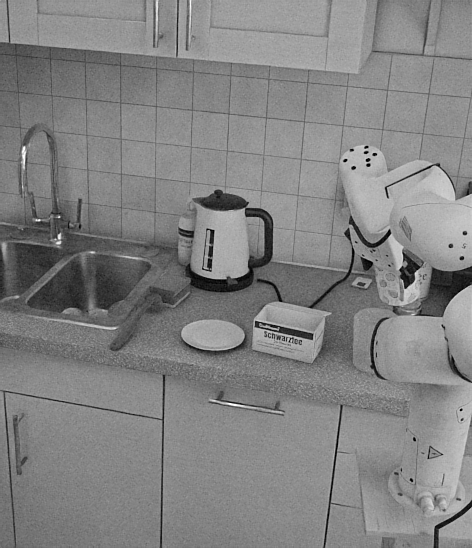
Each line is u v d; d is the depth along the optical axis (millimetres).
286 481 1924
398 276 1523
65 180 2399
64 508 2124
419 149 2122
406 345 1151
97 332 1920
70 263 2290
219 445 1929
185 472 1984
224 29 1800
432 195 1126
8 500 2160
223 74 2167
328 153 2183
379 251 1466
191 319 2000
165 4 1809
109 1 1844
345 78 2096
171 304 2046
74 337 1894
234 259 2129
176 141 2271
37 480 2108
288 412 1848
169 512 2045
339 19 1734
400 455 1499
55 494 2112
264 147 2218
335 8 1728
